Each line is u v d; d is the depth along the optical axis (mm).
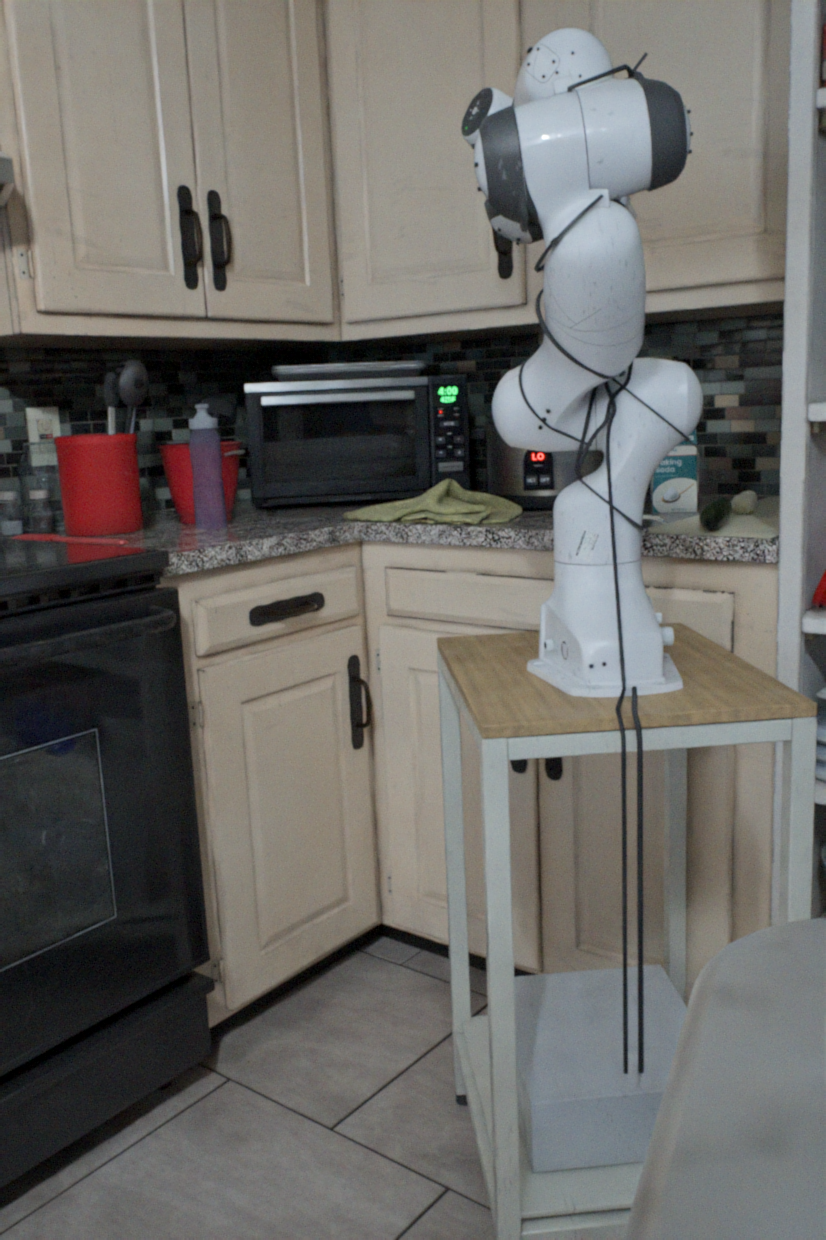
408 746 2089
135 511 2039
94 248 1892
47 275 1824
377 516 2051
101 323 1938
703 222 1864
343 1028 2004
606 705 1244
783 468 1554
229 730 1844
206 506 2012
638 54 1881
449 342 2623
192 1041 1778
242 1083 1853
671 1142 216
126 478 2012
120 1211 1568
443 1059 1897
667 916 1744
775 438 2185
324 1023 2022
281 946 1991
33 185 1790
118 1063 1662
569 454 2056
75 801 1544
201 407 1993
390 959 2244
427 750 2063
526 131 1083
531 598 1853
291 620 1938
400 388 2308
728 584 1657
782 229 1786
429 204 2197
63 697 1514
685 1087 232
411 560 2029
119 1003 1635
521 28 2026
